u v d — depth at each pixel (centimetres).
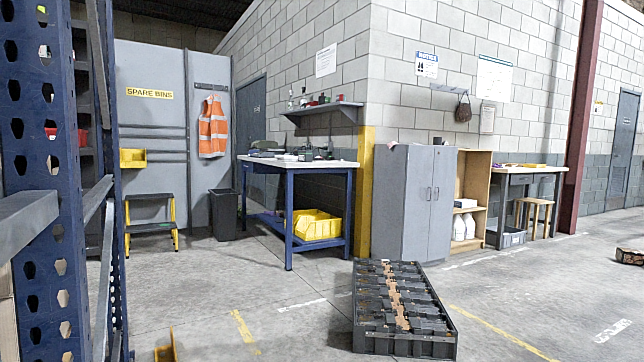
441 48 310.4
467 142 347.0
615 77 513.8
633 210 583.3
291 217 255.6
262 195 526.4
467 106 330.0
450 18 311.9
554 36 409.2
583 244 359.0
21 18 41.9
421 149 253.6
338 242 282.9
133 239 331.6
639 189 629.1
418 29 292.8
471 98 341.7
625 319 199.0
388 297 187.6
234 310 196.8
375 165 281.9
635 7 656.5
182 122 337.4
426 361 154.8
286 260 259.2
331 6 318.8
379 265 238.7
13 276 44.7
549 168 350.5
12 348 91.9
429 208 266.5
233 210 331.2
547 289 239.3
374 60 272.3
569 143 398.3
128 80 309.2
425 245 269.4
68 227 47.0
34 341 52.4
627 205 606.5
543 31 395.3
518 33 369.9
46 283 46.5
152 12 1204.0
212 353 156.3
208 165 355.8
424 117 309.9
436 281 248.1
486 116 356.2
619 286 248.4
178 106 333.7
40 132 44.2
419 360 155.4
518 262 295.4
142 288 222.7
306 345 164.5
